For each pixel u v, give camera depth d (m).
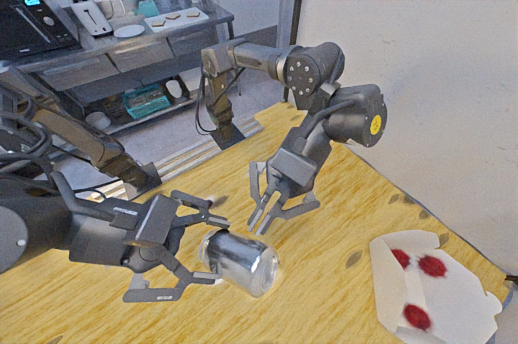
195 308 0.470
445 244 0.549
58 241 0.158
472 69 0.364
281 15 2.492
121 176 0.567
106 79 1.926
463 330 0.383
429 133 0.482
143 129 1.974
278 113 0.888
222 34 2.243
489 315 0.351
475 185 0.465
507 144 0.378
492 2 0.305
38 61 1.132
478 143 0.414
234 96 2.282
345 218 0.596
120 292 0.491
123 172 0.564
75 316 0.464
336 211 0.610
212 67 0.384
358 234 0.568
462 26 0.344
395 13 0.415
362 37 0.504
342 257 0.532
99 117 1.757
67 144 1.620
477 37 0.339
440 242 0.552
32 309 0.473
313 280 0.501
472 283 0.388
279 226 0.584
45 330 0.449
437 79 0.417
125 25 1.439
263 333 0.442
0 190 0.137
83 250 0.168
